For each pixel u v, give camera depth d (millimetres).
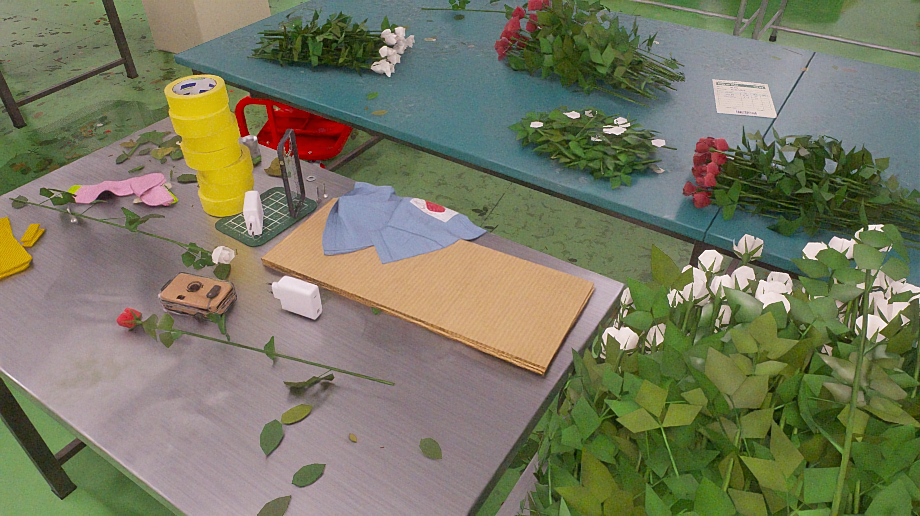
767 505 619
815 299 718
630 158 1477
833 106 1735
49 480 1665
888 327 577
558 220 2666
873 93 1794
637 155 1483
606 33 1756
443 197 2797
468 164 1629
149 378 1002
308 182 1424
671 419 632
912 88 1817
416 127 1655
